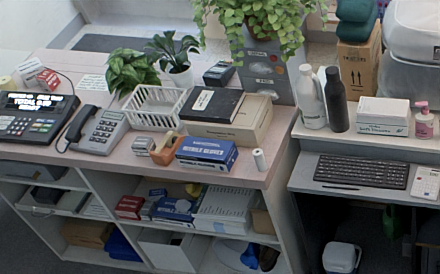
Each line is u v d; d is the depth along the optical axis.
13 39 3.372
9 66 2.271
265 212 2.154
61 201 2.319
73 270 2.647
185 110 1.897
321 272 2.596
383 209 2.890
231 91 1.960
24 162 2.070
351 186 1.978
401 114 1.915
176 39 3.860
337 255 2.479
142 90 2.044
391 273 2.644
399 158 2.046
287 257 2.299
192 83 2.163
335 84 1.837
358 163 2.018
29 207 2.295
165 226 2.259
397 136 1.992
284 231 2.202
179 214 2.229
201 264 2.630
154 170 1.907
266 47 1.901
